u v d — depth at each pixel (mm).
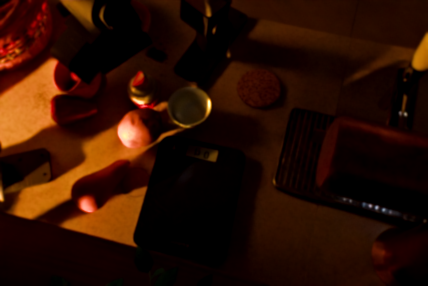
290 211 818
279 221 811
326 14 2077
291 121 857
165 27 971
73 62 595
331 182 445
